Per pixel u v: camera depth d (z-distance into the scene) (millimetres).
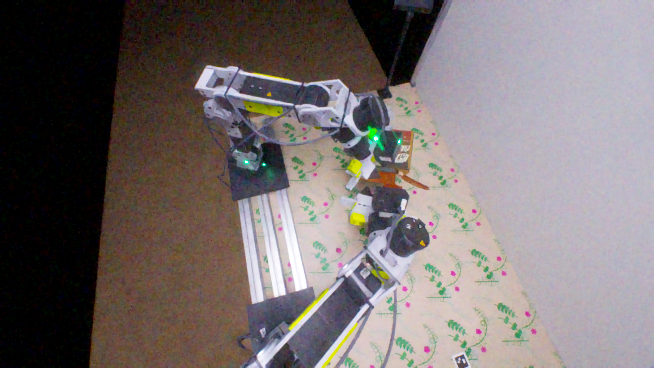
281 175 870
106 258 1522
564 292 626
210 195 1682
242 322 1377
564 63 496
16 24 1371
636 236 451
